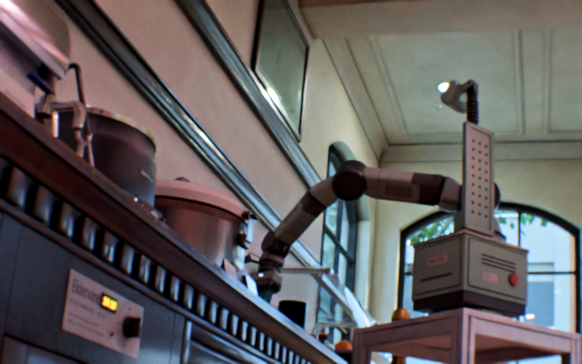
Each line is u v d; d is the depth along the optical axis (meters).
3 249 0.961
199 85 3.255
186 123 3.066
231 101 3.606
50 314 1.058
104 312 1.199
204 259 1.506
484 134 2.223
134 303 1.295
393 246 6.742
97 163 1.511
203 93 3.295
